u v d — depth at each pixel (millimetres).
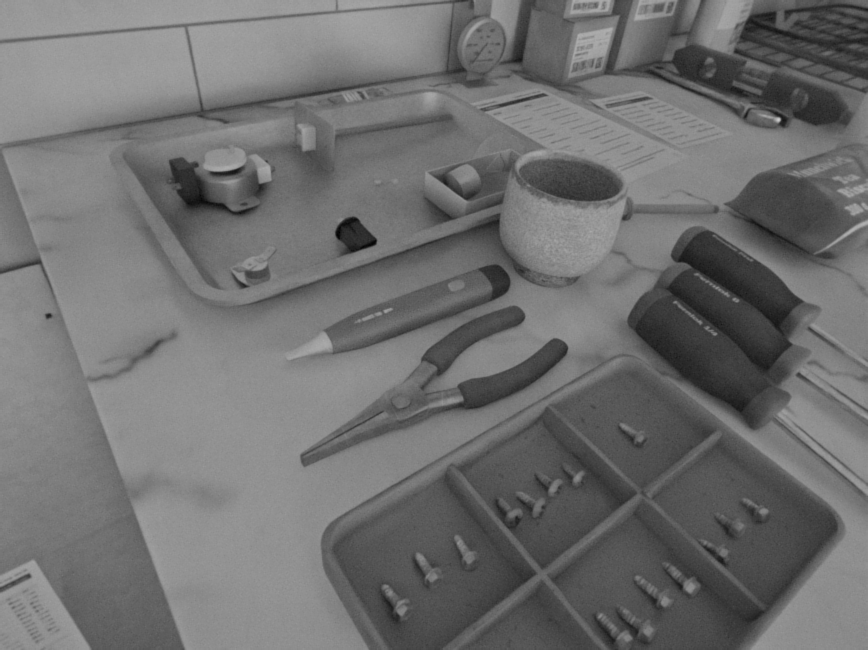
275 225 422
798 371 333
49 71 466
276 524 249
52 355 573
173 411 290
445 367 319
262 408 296
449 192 436
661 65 815
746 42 956
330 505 258
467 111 565
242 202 435
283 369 318
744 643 208
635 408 313
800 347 334
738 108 685
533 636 220
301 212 438
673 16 784
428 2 637
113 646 725
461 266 406
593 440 294
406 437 290
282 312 353
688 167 563
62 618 671
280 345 332
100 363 310
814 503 259
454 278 363
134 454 269
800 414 326
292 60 582
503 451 282
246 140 496
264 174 452
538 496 267
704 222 483
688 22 947
